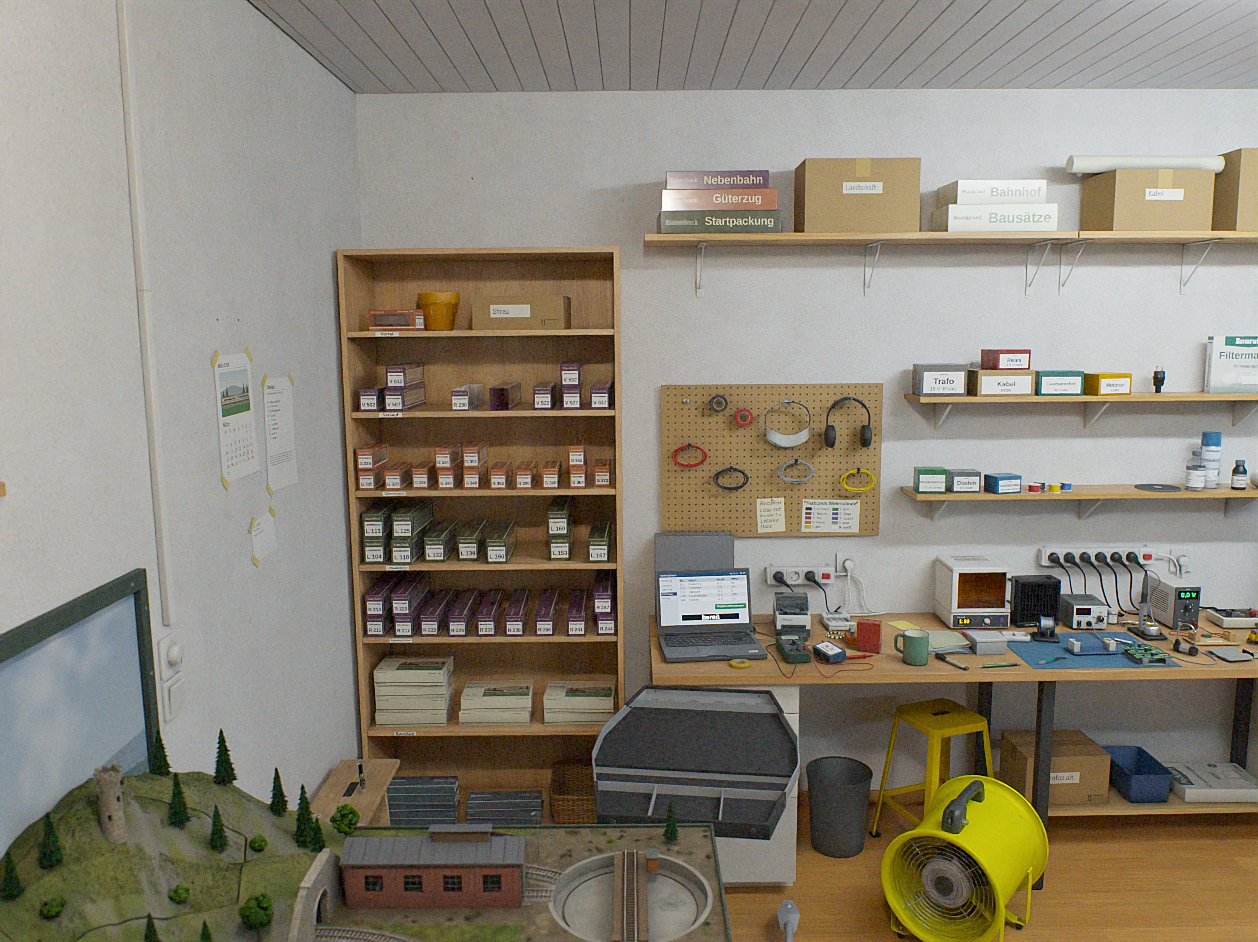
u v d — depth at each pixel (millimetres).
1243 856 3277
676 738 2585
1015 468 3514
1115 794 3429
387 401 3114
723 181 3169
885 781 3428
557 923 1589
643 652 3611
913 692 3634
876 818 3424
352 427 3131
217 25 2205
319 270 2932
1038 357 3457
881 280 3419
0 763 1415
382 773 2884
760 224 3175
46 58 1550
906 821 3552
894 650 3167
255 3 2392
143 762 1835
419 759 3645
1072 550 3513
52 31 1566
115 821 1470
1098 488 3431
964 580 3535
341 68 2997
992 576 3500
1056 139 3351
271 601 2518
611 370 3439
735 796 2252
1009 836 2796
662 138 3350
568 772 3608
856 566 3555
